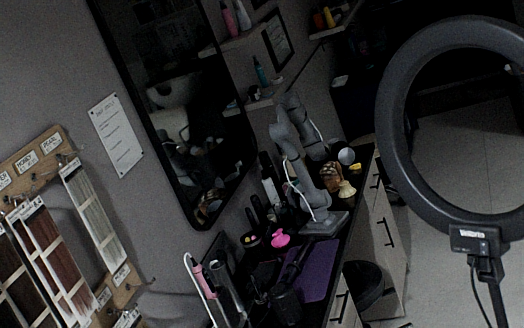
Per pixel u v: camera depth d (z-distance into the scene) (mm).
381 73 4101
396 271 3025
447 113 5197
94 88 1834
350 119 4240
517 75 4007
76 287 1466
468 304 2912
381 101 1013
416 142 4887
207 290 1950
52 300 1444
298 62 3731
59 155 1597
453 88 5676
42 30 1665
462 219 960
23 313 1338
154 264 1930
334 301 2088
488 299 2888
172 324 1946
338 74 4475
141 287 1841
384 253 2872
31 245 1415
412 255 3476
